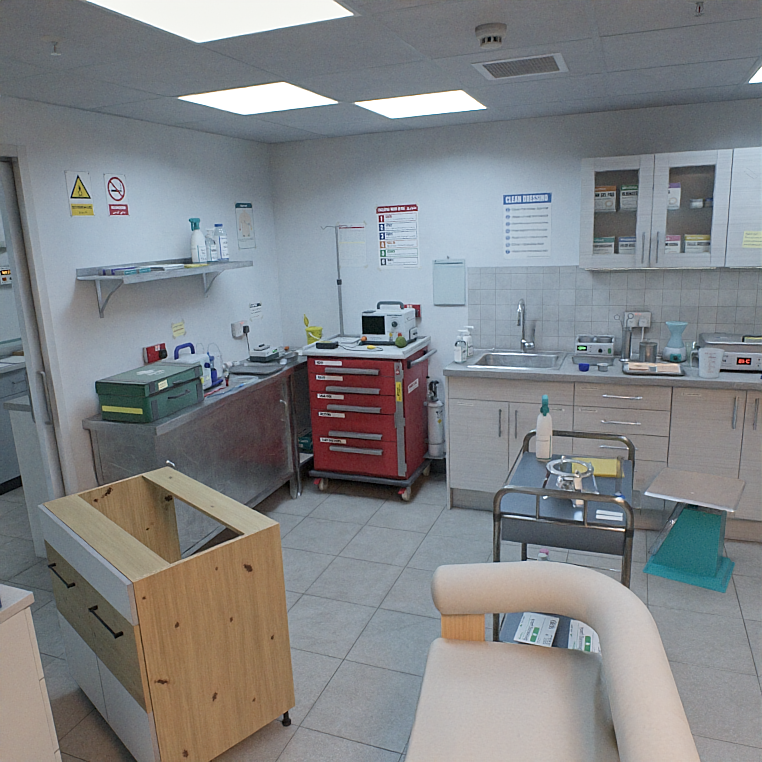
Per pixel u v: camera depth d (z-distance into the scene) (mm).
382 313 4131
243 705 2139
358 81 2702
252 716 2173
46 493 3485
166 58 2203
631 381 3409
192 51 2135
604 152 3757
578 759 1571
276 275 4721
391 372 3947
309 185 4483
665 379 3344
